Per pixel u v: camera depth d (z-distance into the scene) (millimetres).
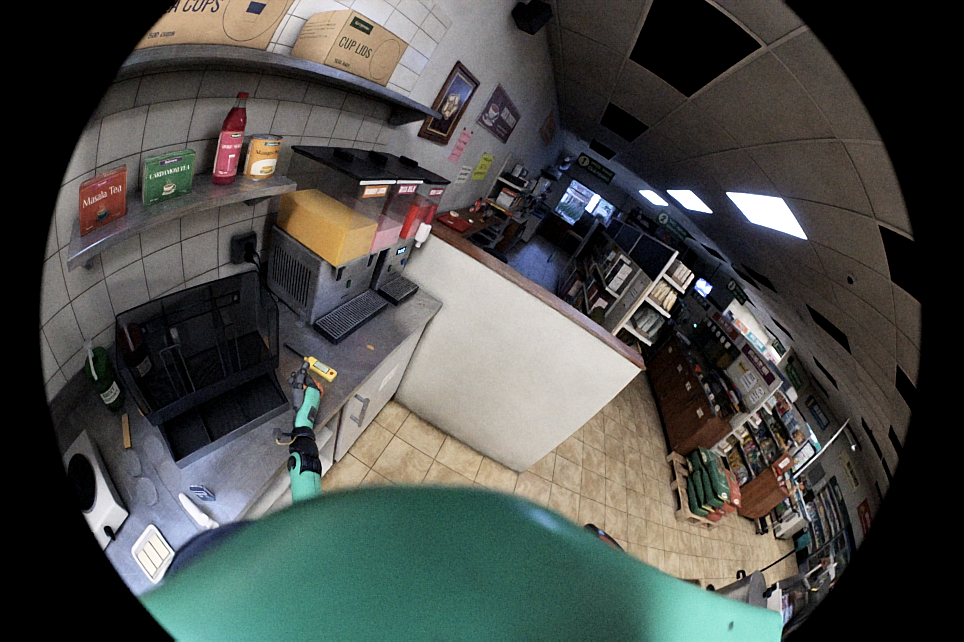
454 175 2191
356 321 1049
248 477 443
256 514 605
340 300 1007
